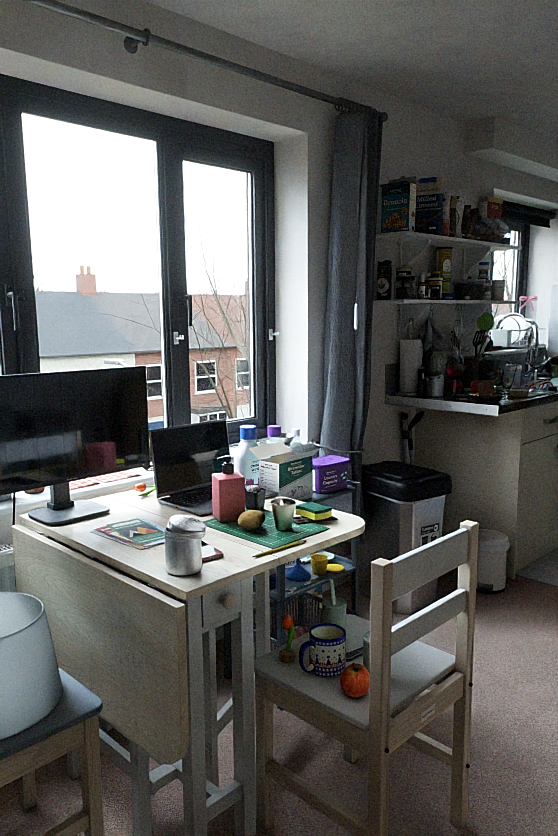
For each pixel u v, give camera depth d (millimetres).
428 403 3259
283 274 3033
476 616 2967
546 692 2380
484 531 3282
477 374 3790
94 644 1688
